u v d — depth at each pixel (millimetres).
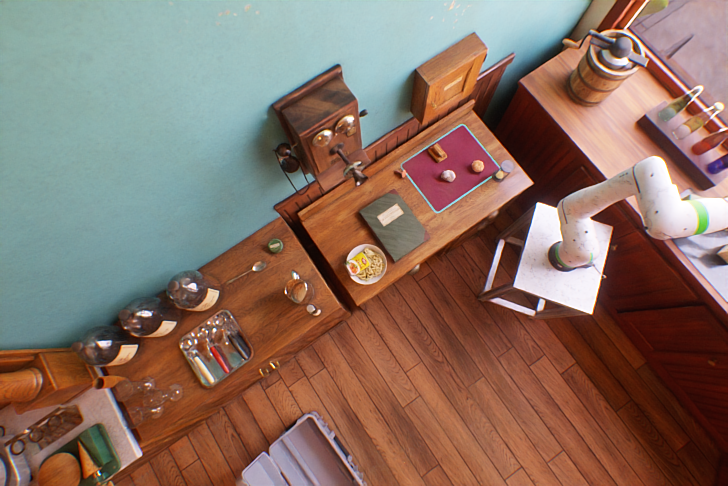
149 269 1623
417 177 2122
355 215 2085
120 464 1697
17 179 903
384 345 2682
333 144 1367
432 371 2636
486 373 2624
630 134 1967
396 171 2117
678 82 1957
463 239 2497
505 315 2707
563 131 1985
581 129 1980
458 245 2672
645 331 2419
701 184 1878
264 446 2557
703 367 2170
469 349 2662
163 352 1813
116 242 1331
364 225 2071
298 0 950
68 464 1668
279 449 2516
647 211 1431
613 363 2621
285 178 1663
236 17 889
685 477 2454
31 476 1701
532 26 1858
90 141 934
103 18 727
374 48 1282
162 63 875
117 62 813
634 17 1964
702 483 2447
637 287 2237
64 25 699
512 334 2677
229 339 1787
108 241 1300
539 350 2649
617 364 2618
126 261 1468
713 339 1958
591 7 2054
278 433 2573
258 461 2366
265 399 2623
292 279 1739
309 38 1075
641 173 1457
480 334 2682
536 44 2072
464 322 2703
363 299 1983
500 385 2605
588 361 2625
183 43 865
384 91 1549
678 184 1901
